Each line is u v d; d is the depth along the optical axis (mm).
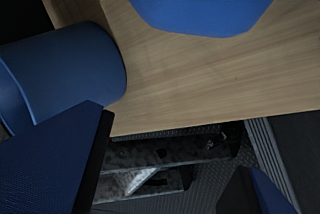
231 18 196
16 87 379
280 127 1383
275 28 242
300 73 244
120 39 349
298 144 1362
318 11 220
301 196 1454
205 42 285
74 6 374
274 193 82
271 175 1500
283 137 1393
